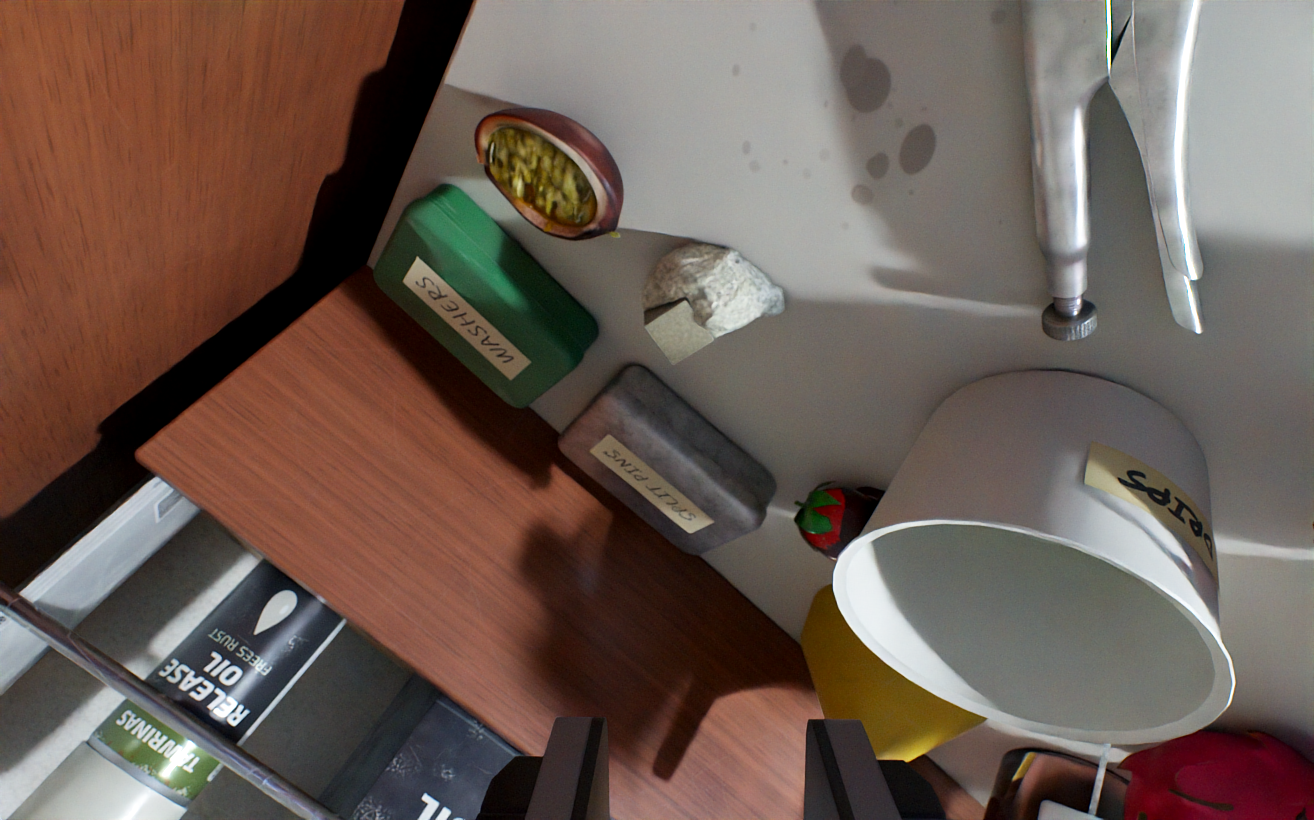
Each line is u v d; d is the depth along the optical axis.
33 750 0.487
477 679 0.429
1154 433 0.265
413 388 0.463
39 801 0.373
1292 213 0.218
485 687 0.430
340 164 0.410
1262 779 0.346
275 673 0.434
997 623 0.336
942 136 0.250
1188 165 0.222
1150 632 0.295
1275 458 0.273
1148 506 0.240
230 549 0.570
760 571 0.507
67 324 0.302
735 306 0.314
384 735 0.459
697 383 0.401
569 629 0.466
